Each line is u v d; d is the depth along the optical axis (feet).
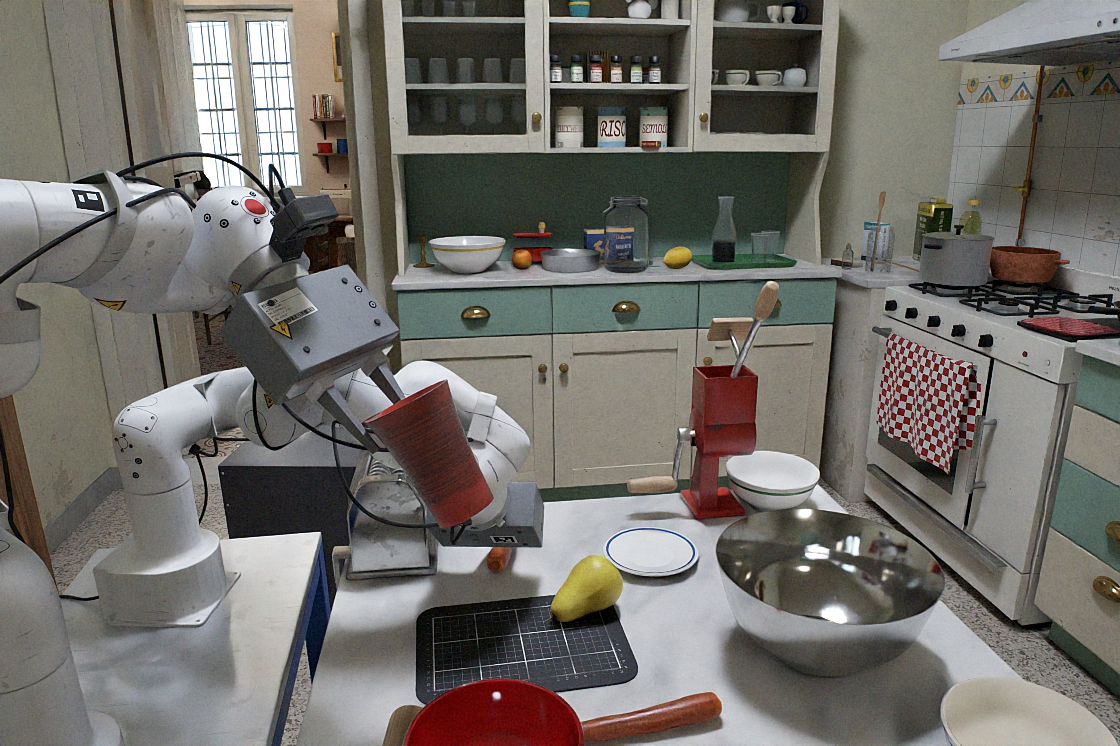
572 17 8.306
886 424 8.397
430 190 9.543
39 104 8.557
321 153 21.783
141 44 10.310
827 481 10.132
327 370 2.241
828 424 10.038
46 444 8.484
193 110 21.456
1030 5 7.245
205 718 2.575
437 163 9.463
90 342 9.516
